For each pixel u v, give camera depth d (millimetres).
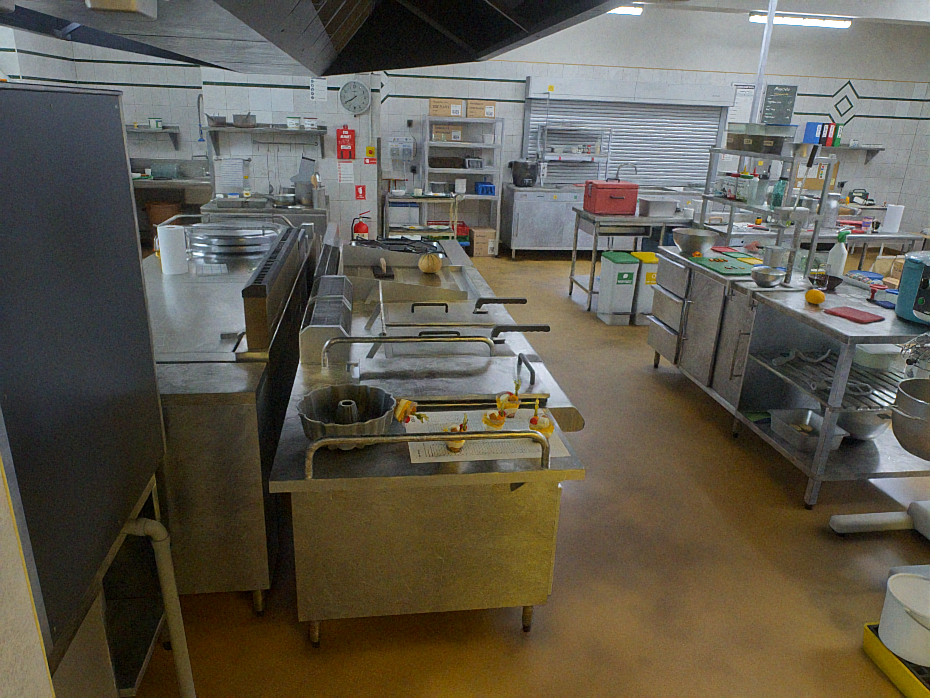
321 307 2504
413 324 2744
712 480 3417
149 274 3389
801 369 3438
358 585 2149
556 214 8248
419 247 4437
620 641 2339
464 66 8207
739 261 4213
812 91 8922
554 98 8267
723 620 2458
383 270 3584
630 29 8338
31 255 1231
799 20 7433
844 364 2924
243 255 3807
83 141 1465
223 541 2215
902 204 9574
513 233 8258
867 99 9066
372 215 6560
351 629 2345
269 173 6292
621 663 2245
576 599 2535
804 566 2777
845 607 2549
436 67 8166
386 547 2114
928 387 2771
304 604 2145
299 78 6049
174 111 7928
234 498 2166
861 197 9321
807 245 6563
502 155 8102
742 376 3712
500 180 8202
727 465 3573
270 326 2382
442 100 7891
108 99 1611
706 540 2924
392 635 2326
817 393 3136
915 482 3477
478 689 2121
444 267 3835
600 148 8644
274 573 2610
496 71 8279
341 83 6112
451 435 1603
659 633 2383
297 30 2329
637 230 6327
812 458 3261
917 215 9316
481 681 2152
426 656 2242
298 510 2024
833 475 3122
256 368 2235
